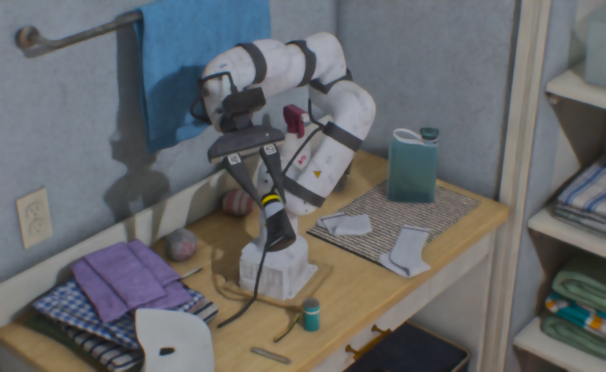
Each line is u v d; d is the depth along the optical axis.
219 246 2.198
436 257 2.153
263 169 1.934
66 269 2.027
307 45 1.838
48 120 1.912
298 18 2.398
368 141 2.608
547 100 2.229
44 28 1.835
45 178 1.954
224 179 2.322
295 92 2.485
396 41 2.413
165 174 2.216
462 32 2.271
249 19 2.098
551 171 2.384
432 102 2.410
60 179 1.985
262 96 1.688
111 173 2.087
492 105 2.292
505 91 2.253
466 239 2.219
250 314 1.977
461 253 2.218
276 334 1.920
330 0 2.472
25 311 1.979
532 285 2.537
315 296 2.029
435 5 2.293
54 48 1.751
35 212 1.954
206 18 1.992
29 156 1.906
